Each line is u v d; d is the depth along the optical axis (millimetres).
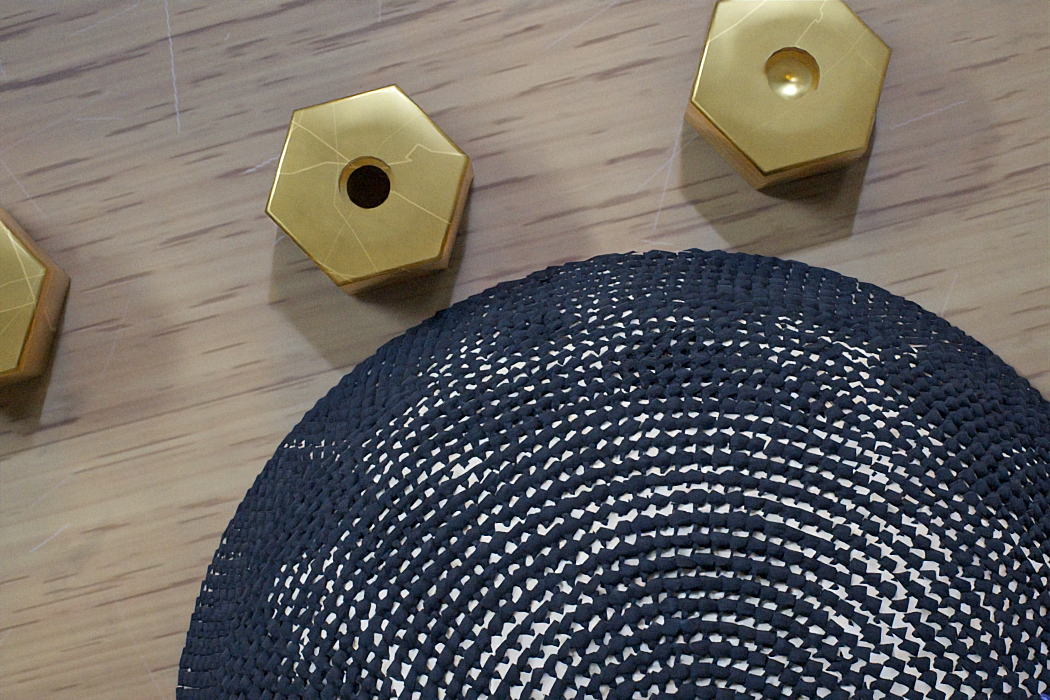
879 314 440
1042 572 411
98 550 453
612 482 403
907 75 455
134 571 453
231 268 455
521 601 398
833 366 418
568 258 454
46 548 453
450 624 401
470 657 398
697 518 399
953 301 453
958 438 417
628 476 404
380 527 412
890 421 413
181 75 457
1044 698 402
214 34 457
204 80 457
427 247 433
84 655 452
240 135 456
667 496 401
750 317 426
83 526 453
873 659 396
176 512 453
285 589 421
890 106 455
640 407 409
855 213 454
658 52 456
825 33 434
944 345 441
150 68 457
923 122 455
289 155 434
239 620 430
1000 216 454
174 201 456
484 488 408
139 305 455
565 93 456
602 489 402
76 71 457
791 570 399
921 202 454
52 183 456
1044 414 443
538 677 396
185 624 452
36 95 457
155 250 455
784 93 437
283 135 456
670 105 456
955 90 455
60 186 456
